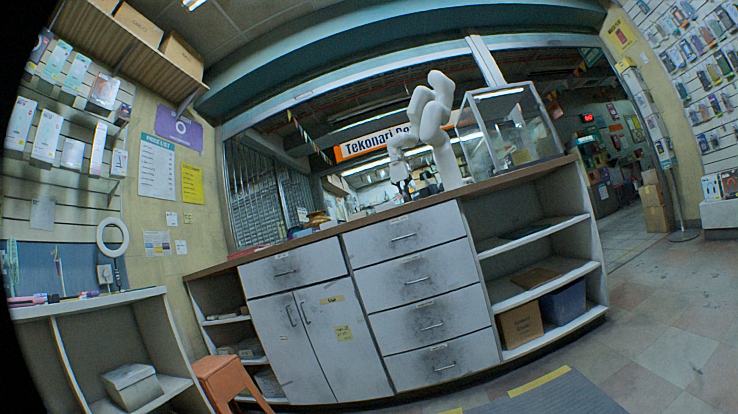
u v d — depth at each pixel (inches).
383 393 35.71
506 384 33.50
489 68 58.99
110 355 13.38
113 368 12.74
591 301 41.53
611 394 19.59
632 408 14.98
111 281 18.80
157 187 36.19
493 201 56.82
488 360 35.58
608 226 104.62
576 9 50.19
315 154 151.14
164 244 35.92
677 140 45.33
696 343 15.01
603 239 88.62
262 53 50.74
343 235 37.89
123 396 8.69
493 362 35.51
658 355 19.62
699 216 41.79
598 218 131.40
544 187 52.16
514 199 56.67
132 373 12.43
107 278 17.76
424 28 57.11
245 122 61.17
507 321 39.01
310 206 138.49
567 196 43.85
